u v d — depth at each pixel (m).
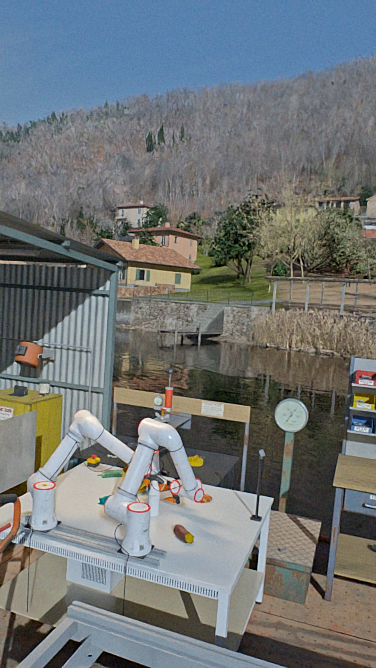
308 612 3.174
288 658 2.737
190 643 1.774
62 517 2.727
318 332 29.197
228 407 4.175
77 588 2.883
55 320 4.920
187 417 4.303
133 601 2.798
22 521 2.642
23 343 4.652
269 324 31.388
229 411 4.173
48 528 2.502
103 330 4.712
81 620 1.876
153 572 2.248
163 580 2.227
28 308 5.012
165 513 2.876
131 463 2.507
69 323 4.851
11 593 2.783
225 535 2.654
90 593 2.844
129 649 1.823
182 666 1.748
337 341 27.993
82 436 2.702
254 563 3.358
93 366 4.776
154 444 2.519
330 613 3.177
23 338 5.065
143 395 4.450
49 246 3.612
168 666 1.768
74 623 1.874
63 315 4.871
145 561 2.306
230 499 3.150
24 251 3.857
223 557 2.420
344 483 3.217
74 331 4.846
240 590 2.982
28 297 5.004
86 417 2.663
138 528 2.315
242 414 4.134
